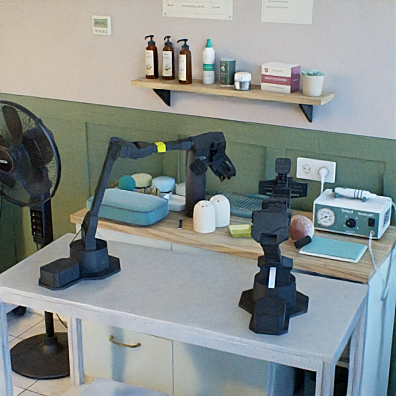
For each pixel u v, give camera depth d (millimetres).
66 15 3328
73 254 2508
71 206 3635
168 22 3102
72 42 3355
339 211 2743
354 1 2725
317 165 2955
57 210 3684
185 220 2922
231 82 2955
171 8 3073
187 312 2267
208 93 2933
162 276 2504
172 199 3138
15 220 3837
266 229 1989
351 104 2841
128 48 3228
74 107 3442
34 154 3109
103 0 3217
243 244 2697
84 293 2387
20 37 3483
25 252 3869
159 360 3008
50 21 3378
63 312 2364
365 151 2858
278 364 2828
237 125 3080
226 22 2982
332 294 2377
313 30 2827
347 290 2403
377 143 2827
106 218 2910
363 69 2781
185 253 2683
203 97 3127
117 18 3211
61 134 3535
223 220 2850
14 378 3359
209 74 2996
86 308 2318
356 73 2798
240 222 2901
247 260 2679
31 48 3472
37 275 2513
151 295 2373
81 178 3544
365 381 2692
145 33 3168
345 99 2846
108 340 3107
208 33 3032
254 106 3030
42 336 3647
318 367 2050
